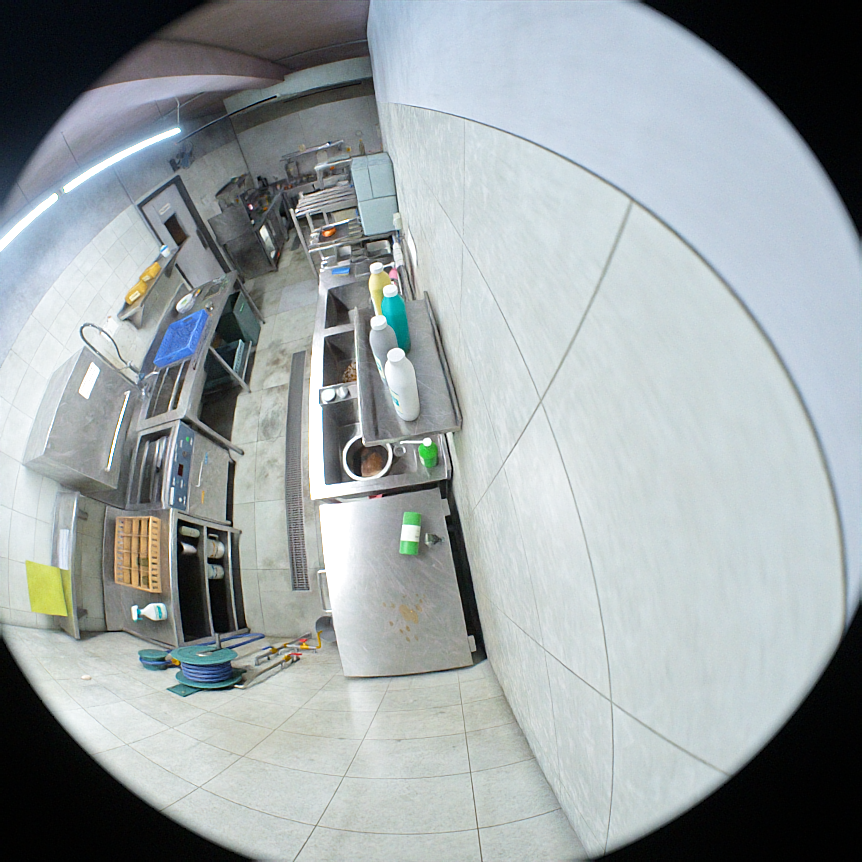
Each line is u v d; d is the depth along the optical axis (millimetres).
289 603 1852
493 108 158
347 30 659
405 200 1067
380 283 818
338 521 1317
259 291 3616
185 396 1770
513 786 233
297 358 2939
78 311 1025
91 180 702
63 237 675
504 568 532
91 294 1131
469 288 436
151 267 1646
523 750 352
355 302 2320
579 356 183
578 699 191
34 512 573
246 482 2328
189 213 2344
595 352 163
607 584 170
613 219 107
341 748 429
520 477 367
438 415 828
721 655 54
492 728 485
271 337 3121
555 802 153
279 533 2116
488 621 874
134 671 518
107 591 960
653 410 119
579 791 116
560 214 150
